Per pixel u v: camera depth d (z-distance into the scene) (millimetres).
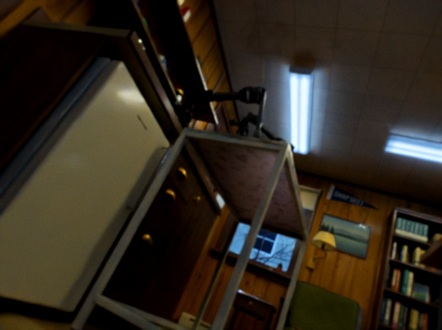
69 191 955
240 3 2413
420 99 2492
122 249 1092
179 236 1773
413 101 2534
